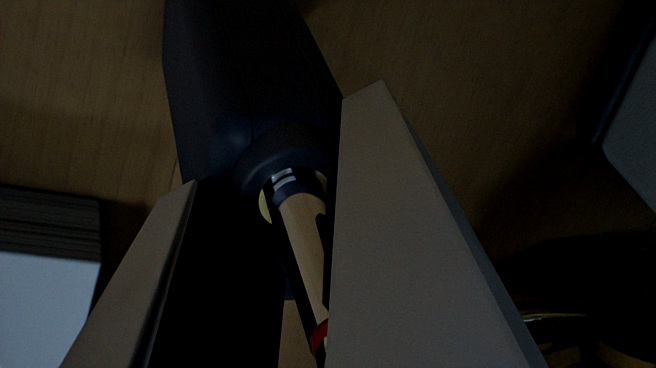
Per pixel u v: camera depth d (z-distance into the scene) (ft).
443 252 0.199
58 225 0.534
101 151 0.554
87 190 0.566
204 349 0.262
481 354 0.165
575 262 0.694
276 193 0.316
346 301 0.204
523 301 0.641
